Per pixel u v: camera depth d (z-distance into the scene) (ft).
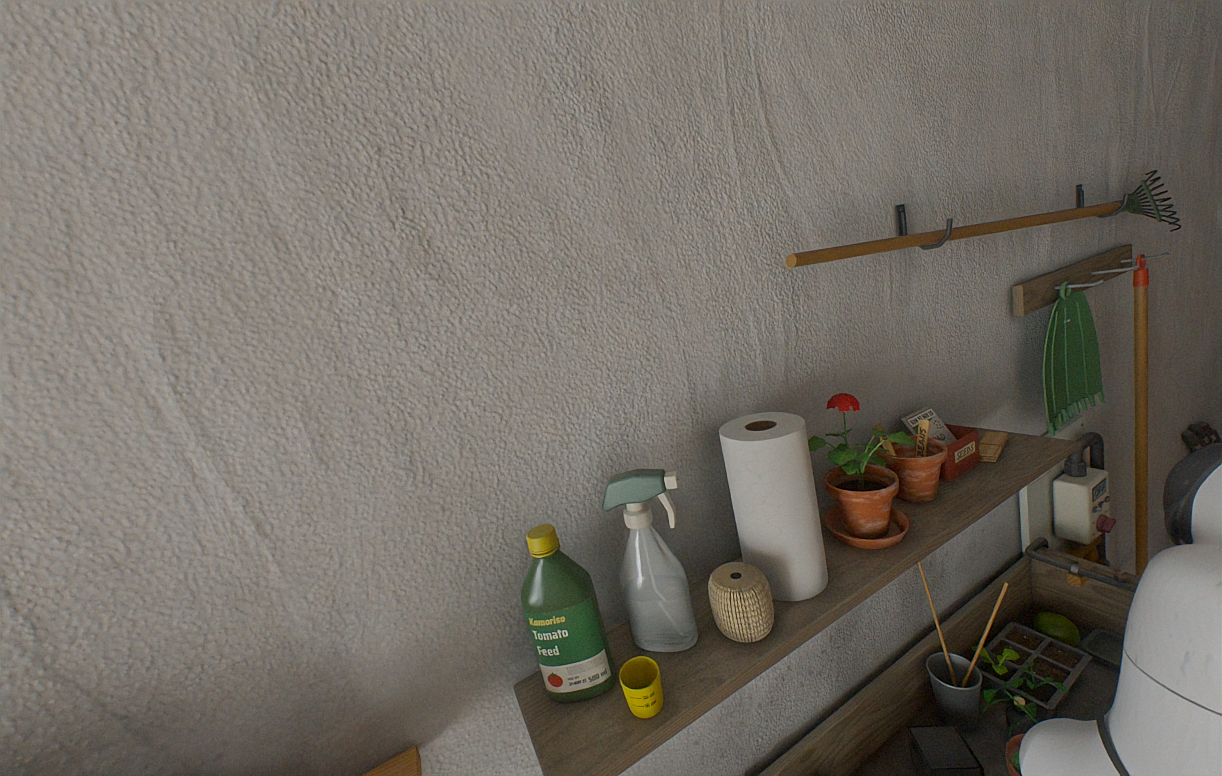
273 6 1.394
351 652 1.628
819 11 2.331
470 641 1.810
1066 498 3.552
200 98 1.341
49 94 1.211
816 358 2.518
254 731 1.524
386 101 1.543
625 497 1.759
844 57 2.424
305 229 1.478
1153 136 4.142
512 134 1.730
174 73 1.312
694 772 2.375
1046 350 3.275
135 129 1.289
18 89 1.188
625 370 2.010
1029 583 3.518
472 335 1.724
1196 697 1.154
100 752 1.357
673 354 2.117
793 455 1.831
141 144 1.298
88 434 1.296
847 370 2.633
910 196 2.750
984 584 3.488
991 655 3.069
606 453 2.003
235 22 1.361
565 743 1.553
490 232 1.725
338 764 1.639
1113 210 3.468
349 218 1.529
